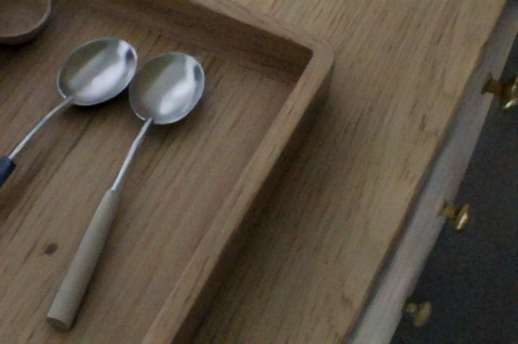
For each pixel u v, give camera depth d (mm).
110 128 412
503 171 1490
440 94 443
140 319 362
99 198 392
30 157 401
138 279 372
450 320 1340
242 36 429
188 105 417
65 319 351
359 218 402
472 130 975
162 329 336
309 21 464
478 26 469
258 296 380
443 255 1399
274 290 381
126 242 381
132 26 446
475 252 1405
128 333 359
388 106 437
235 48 436
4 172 383
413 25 467
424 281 1373
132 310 364
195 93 419
